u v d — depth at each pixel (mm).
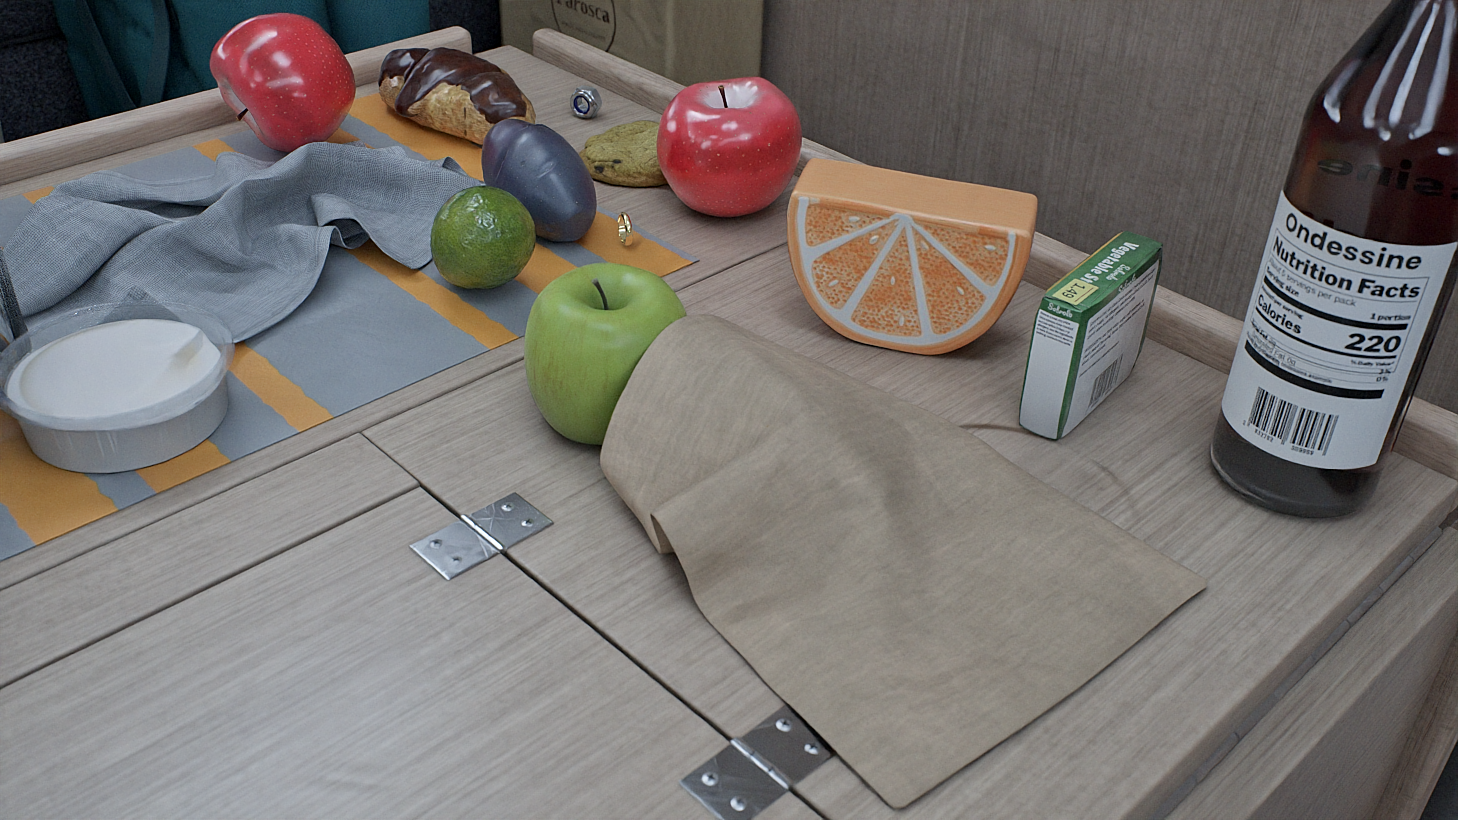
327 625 528
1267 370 574
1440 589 601
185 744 478
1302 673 554
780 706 501
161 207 801
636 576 556
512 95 867
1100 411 663
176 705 493
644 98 951
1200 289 1258
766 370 580
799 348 701
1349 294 535
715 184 781
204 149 874
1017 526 580
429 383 665
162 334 643
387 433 631
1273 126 1148
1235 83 1158
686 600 546
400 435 630
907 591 542
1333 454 575
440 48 907
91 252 708
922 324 688
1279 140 1149
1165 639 536
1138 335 674
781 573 547
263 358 677
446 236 699
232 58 819
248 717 489
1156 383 685
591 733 488
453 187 804
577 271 623
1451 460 626
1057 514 586
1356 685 552
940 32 1362
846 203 662
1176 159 1225
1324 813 614
